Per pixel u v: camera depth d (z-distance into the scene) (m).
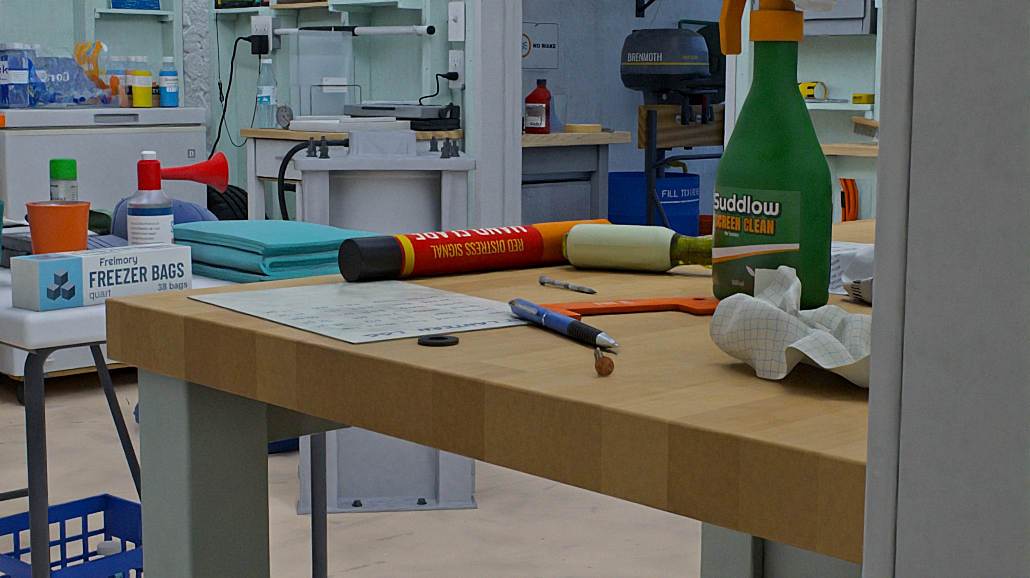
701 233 7.353
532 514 3.716
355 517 3.683
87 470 4.107
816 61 3.777
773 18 0.935
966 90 0.419
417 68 4.876
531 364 0.764
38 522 2.111
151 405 0.973
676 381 0.724
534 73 6.929
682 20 7.521
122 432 2.404
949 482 0.433
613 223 6.868
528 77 6.906
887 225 0.441
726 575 1.376
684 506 0.640
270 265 2.221
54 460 4.211
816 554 1.320
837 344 0.710
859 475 0.576
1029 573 0.418
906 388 0.441
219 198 5.289
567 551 3.428
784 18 0.935
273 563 3.333
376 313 0.918
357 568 3.302
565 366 0.760
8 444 4.390
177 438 0.953
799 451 0.595
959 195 0.423
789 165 0.927
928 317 0.433
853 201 3.687
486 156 4.578
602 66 7.225
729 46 0.982
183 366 0.921
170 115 5.109
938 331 0.431
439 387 0.749
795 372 0.747
